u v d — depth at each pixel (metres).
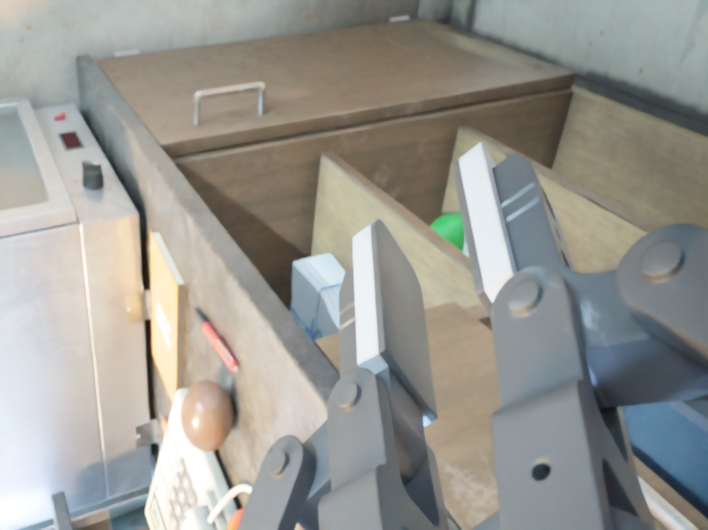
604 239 0.818
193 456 0.758
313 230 1.020
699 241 0.085
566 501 0.078
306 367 0.498
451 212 1.078
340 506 0.106
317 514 0.130
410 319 0.142
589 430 0.082
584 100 1.069
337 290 0.919
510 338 0.101
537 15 1.233
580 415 0.082
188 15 1.238
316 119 0.942
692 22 0.977
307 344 0.520
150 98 1.018
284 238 1.006
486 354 0.515
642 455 0.718
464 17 1.408
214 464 0.729
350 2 1.346
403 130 0.993
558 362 0.093
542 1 1.217
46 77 1.196
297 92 1.028
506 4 1.297
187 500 0.777
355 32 1.317
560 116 1.099
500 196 0.124
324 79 1.078
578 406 0.082
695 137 0.915
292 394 0.516
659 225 0.985
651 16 1.032
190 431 0.640
